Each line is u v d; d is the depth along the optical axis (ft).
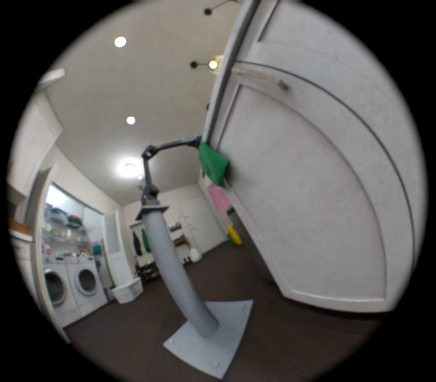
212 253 7.769
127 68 1.506
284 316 0.695
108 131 3.275
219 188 7.162
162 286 4.002
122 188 7.174
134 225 8.410
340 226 0.348
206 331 0.811
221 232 11.129
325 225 0.436
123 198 8.202
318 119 0.303
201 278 3.579
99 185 5.275
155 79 2.628
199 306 1.067
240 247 5.526
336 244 0.370
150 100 3.415
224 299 1.732
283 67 0.273
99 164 4.220
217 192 6.958
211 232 10.849
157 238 1.401
